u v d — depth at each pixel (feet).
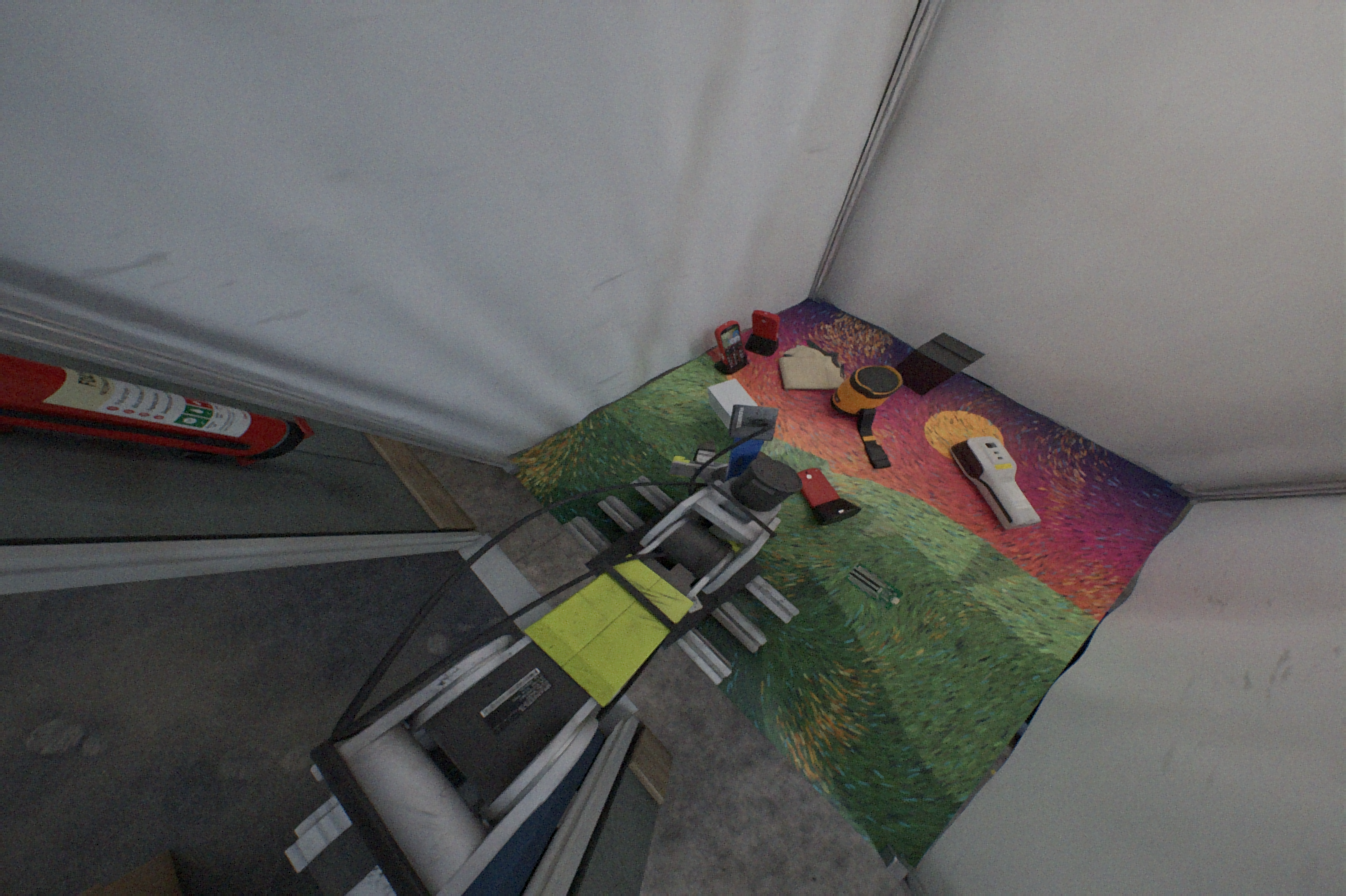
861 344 2.236
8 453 1.563
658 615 0.598
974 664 1.407
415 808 0.340
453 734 0.397
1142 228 1.164
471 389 1.286
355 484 3.081
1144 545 1.636
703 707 3.116
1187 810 0.890
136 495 1.784
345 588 3.567
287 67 0.529
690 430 1.926
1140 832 0.913
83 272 0.567
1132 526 1.678
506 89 0.694
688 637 1.367
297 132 0.587
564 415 1.800
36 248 0.523
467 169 0.753
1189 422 1.520
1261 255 1.046
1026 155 1.217
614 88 0.789
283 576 3.620
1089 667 1.361
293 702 3.116
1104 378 1.605
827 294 2.393
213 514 1.979
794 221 1.629
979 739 1.295
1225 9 0.804
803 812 2.794
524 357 1.322
